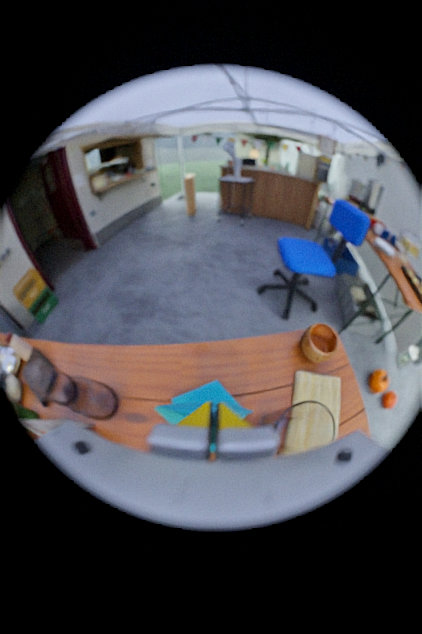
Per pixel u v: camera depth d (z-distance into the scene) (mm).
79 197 1525
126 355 319
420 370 667
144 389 272
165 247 2058
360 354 1000
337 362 295
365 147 1064
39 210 2371
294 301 1415
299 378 273
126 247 2135
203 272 1688
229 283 1574
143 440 202
